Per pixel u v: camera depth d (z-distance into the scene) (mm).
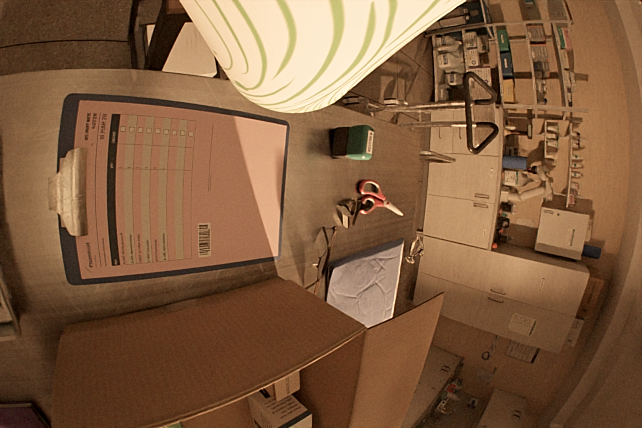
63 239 194
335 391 335
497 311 2070
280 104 74
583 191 1678
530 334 1763
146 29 645
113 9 654
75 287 207
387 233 636
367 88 1853
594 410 861
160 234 280
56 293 188
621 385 687
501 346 2407
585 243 1674
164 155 270
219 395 164
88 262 217
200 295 330
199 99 288
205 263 327
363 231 563
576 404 1166
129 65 799
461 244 2392
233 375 190
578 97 1555
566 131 1754
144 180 258
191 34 755
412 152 669
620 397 605
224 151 323
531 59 1604
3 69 357
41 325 168
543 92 1716
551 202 1989
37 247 171
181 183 290
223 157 323
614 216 1383
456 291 2440
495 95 898
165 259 288
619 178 1306
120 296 250
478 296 2243
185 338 229
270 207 387
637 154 988
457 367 2600
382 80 1972
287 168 401
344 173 492
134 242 258
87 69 182
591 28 1137
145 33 671
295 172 413
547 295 1668
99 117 206
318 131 432
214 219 328
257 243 380
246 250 369
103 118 209
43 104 154
